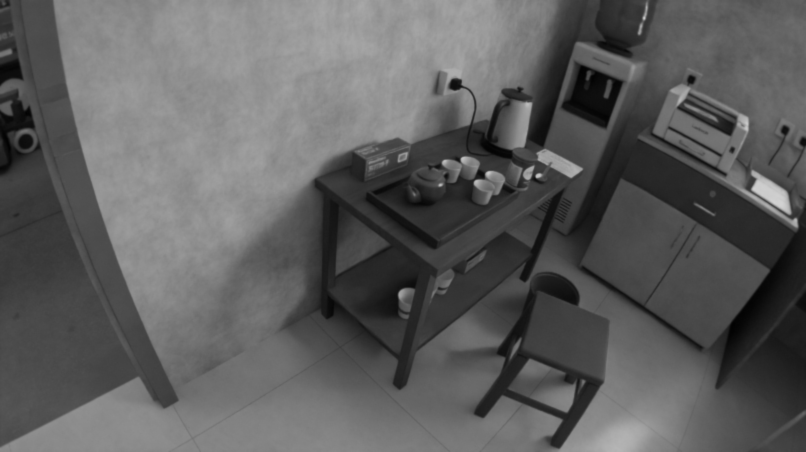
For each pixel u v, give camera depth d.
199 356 1.250
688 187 1.418
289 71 0.969
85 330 1.344
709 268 1.443
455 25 1.300
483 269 1.653
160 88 0.762
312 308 1.571
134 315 0.936
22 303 1.367
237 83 0.887
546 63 1.911
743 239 1.297
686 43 1.622
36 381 1.129
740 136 1.234
